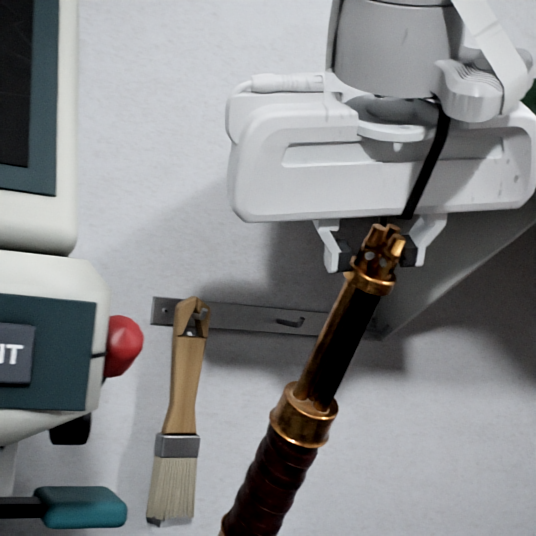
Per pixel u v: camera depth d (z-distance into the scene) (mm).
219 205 792
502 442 995
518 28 978
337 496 876
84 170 725
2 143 256
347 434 879
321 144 520
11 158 256
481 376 972
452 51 486
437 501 947
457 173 546
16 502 314
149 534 771
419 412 927
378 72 485
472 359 964
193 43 771
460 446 961
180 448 748
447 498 955
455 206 558
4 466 657
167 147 763
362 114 527
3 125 258
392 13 469
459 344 953
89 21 721
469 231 784
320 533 868
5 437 231
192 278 781
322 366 620
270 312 820
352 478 885
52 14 283
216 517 805
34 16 279
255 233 813
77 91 281
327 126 511
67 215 260
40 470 717
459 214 798
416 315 839
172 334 774
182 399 750
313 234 846
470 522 975
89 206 729
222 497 808
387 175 537
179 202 771
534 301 1011
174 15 760
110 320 281
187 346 750
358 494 890
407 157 536
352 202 542
